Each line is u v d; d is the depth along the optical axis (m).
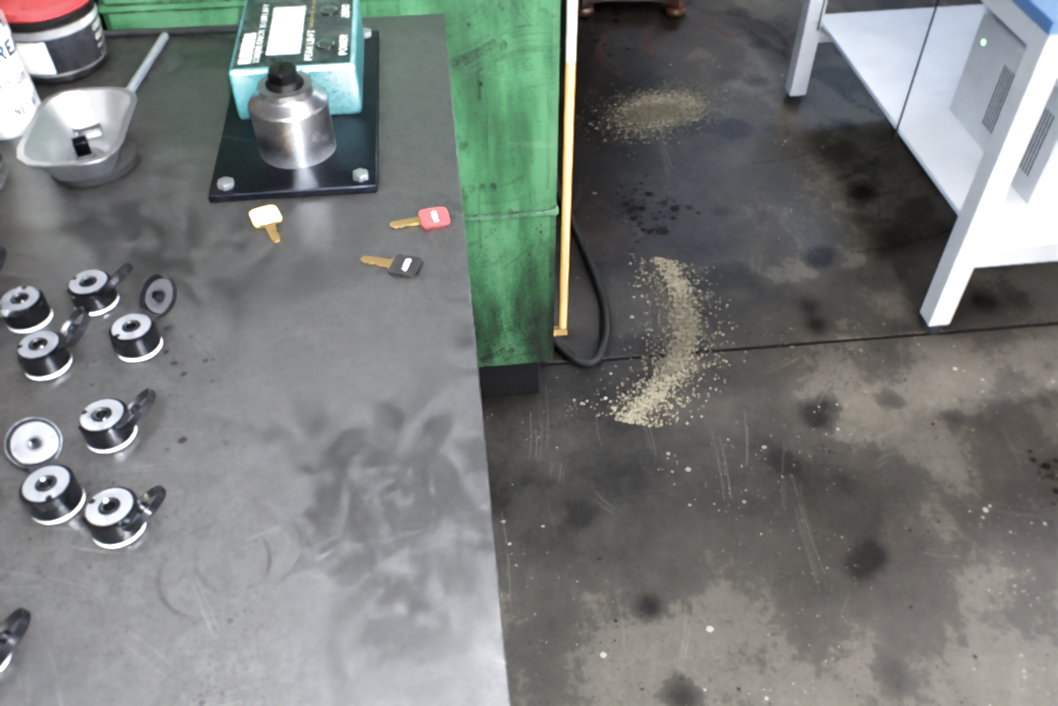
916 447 1.790
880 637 1.517
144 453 0.642
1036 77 1.583
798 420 1.839
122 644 0.544
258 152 0.884
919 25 2.488
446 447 0.644
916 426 1.827
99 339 0.720
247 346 0.714
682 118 2.611
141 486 0.622
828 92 2.705
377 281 0.766
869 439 1.804
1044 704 1.439
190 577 0.574
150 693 0.523
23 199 0.847
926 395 1.883
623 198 2.353
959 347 1.978
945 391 1.891
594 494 1.717
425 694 0.521
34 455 0.609
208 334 0.724
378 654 0.538
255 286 0.763
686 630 1.526
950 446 1.792
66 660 0.537
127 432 0.642
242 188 0.844
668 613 1.548
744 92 2.708
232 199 0.841
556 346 1.966
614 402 1.874
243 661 0.536
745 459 1.772
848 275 2.142
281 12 0.966
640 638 1.517
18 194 0.852
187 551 0.587
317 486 0.622
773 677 1.470
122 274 0.709
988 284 2.117
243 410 0.669
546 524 1.671
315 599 0.563
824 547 1.635
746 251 2.204
